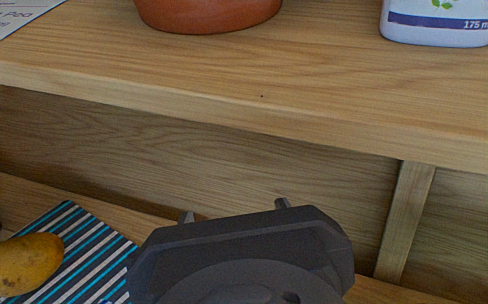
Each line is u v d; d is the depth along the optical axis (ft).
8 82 0.798
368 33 0.765
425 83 0.609
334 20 0.826
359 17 0.831
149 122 1.957
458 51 0.686
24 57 0.771
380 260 1.771
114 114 2.020
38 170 2.666
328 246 0.677
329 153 1.651
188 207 2.279
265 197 1.973
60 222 2.223
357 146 0.574
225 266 0.462
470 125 0.520
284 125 0.600
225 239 0.663
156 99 0.670
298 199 1.891
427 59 0.669
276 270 0.454
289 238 0.638
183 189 2.191
